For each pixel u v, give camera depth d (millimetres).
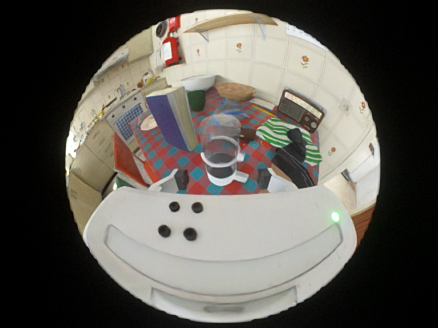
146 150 291
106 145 680
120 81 526
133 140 1078
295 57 174
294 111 355
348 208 630
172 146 294
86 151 361
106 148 695
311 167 251
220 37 249
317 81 197
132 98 704
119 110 638
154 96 137
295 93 321
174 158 269
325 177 492
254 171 247
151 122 381
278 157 227
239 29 152
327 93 197
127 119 785
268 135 300
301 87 295
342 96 125
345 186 870
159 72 835
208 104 446
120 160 232
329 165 430
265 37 151
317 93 248
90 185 503
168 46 304
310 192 51
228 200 53
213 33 222
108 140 687
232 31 180
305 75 224
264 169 99
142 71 733
